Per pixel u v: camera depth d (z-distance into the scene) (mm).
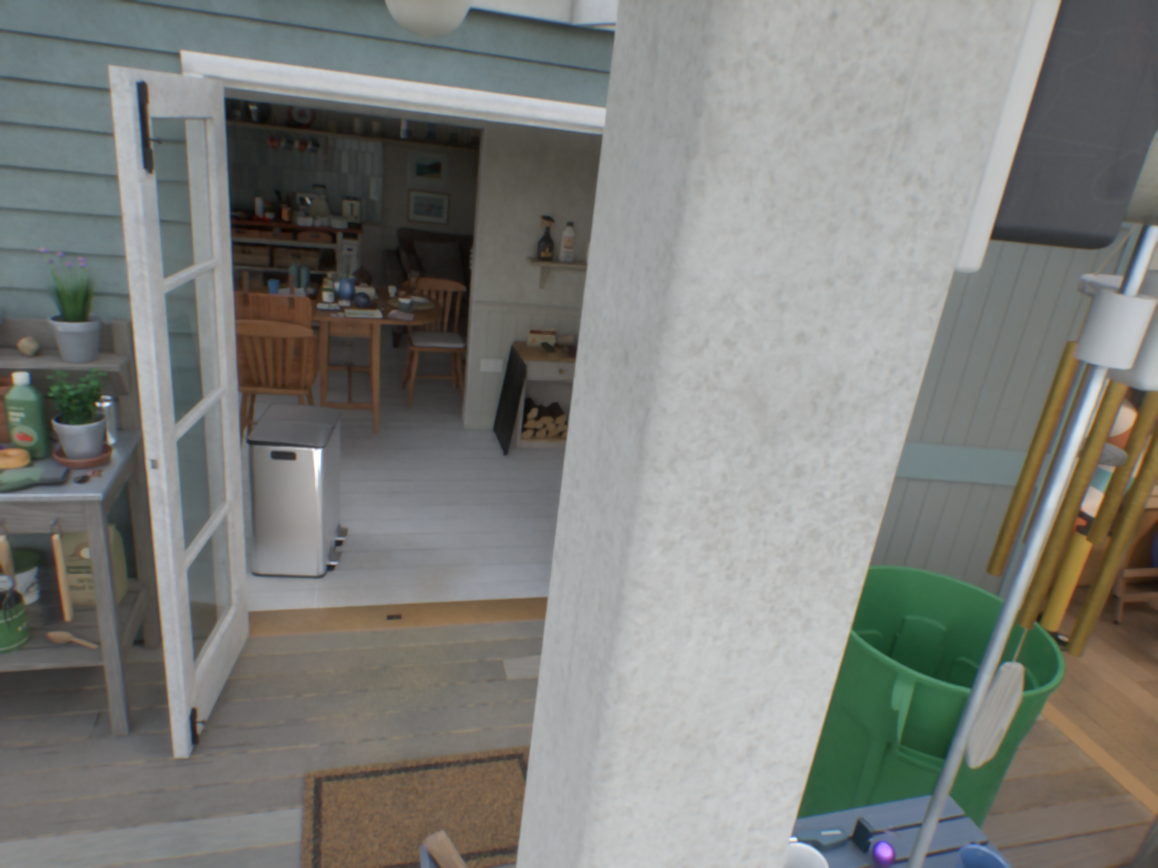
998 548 824
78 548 2574
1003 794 2751
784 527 256
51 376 2288
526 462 4926
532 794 371
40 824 2202
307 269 5168
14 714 2557
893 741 2102
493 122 4643
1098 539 810
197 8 2258
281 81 2368
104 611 2353
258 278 7090
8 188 2311
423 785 2476
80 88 2268
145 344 1972
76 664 2400
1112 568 762
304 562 3439
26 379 2274
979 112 217
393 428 5183
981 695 334
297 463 3262
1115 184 250
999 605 2413
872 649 2083
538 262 4843
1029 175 241
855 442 250
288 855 2203
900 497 3031
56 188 2343
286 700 2761
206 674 2579
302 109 6909
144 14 2239
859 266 226
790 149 207
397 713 2766
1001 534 820
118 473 2356
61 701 2633
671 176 217
